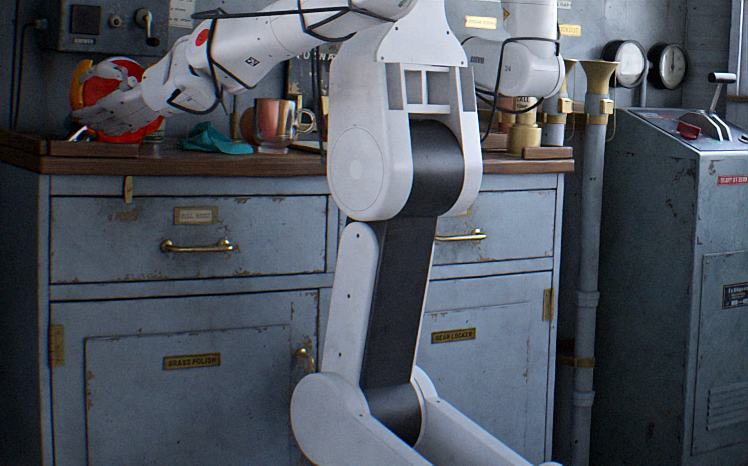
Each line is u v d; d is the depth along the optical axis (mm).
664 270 3205
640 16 3538
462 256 2538
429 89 2128
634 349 3248
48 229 1900
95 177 1965
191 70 1871
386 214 1982
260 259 2197
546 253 2705
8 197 1975
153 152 2134
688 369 3136
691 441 3147
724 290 3225
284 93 2712
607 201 3342
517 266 2645
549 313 2708
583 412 3191
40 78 2302
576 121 3245
